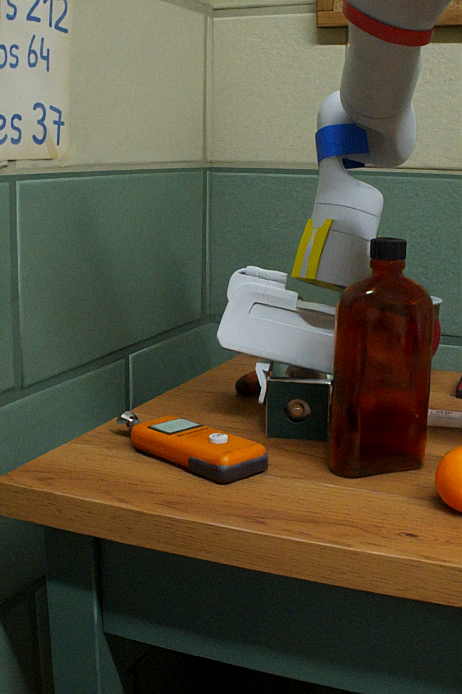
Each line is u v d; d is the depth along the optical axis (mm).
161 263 1177
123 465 830
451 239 1174
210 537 704
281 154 1248
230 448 799
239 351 922
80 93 961
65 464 830
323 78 1201
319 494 763
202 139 1254
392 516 715
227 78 1257
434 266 1190
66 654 833
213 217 1309
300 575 678
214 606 764
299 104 1222
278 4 1204
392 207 1198
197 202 1259
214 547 705
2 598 914
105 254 1045
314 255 892
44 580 990
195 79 1214
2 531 906
